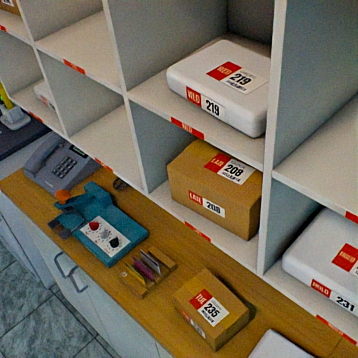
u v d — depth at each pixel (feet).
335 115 2.103
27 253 6.451
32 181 4.785
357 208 1.686
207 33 2.679
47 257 5.537
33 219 4.384
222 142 2.035
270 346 3.114
